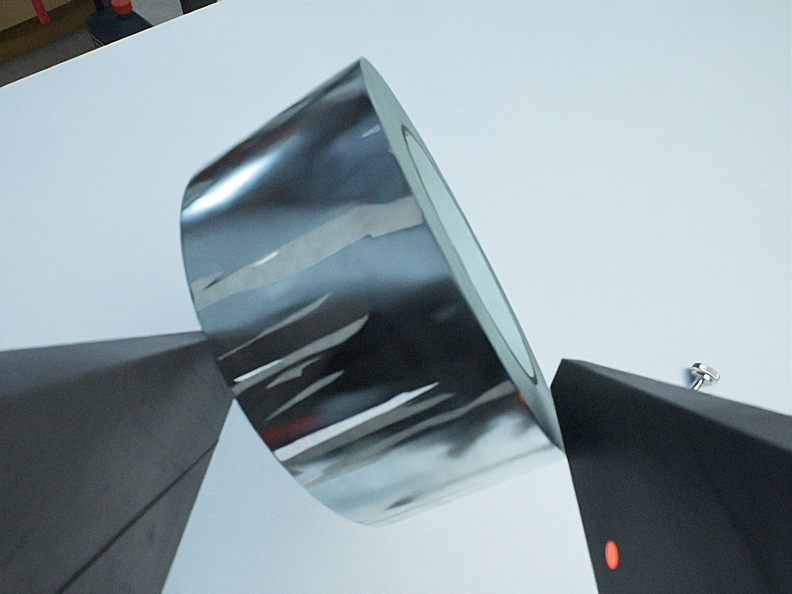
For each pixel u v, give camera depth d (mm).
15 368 59
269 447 105
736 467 59
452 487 116
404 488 112
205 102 437
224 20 490
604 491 94
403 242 91
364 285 93
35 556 54
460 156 426
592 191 417
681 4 552
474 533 292
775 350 359
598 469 98
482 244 386
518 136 441
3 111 419
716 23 540
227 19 491
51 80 439
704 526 64
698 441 67
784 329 368
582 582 283
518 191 412
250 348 101
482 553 287
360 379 97
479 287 183
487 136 438
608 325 360
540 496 304
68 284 349
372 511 119
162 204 385
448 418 99
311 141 104
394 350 94
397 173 92
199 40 474
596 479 98
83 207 379
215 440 111
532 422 101
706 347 357
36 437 53
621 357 349
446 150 428
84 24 1599
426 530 291
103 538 67
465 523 294
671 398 78
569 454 113
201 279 105
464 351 92
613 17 532
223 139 419
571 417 114
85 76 444
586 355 348
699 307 372
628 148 443
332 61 471
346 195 95
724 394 341
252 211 104
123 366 69
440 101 455
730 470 60
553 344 351
